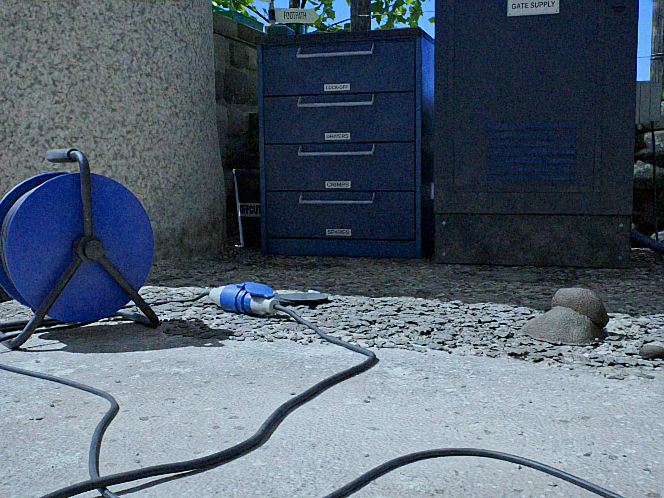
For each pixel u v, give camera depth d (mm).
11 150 2267
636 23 2311
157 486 842
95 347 1472
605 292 2011
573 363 1332
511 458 895
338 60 2705
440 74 2491
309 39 2710
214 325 1632
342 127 2728
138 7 2332
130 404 1126
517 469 876
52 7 2224
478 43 2446
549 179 2425
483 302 1884
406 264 2584
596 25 2343
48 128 2262
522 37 2407
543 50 2394
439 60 2487
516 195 2466
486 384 1204
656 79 3069
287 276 2360
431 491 821
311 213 2796
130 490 833
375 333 1546
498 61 2435
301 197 2782
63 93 2257
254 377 1257
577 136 2394
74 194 1505
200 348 1454
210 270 2456
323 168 2765
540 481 843
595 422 1027
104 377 1267
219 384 1220
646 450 928
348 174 2741
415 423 1031
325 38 2693
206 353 1416
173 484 847
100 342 1512
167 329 1600
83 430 1019
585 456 912
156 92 2394
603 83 2356
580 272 2370
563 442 957
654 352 1334
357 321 1656
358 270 2456
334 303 1867
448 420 1042
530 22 2396
